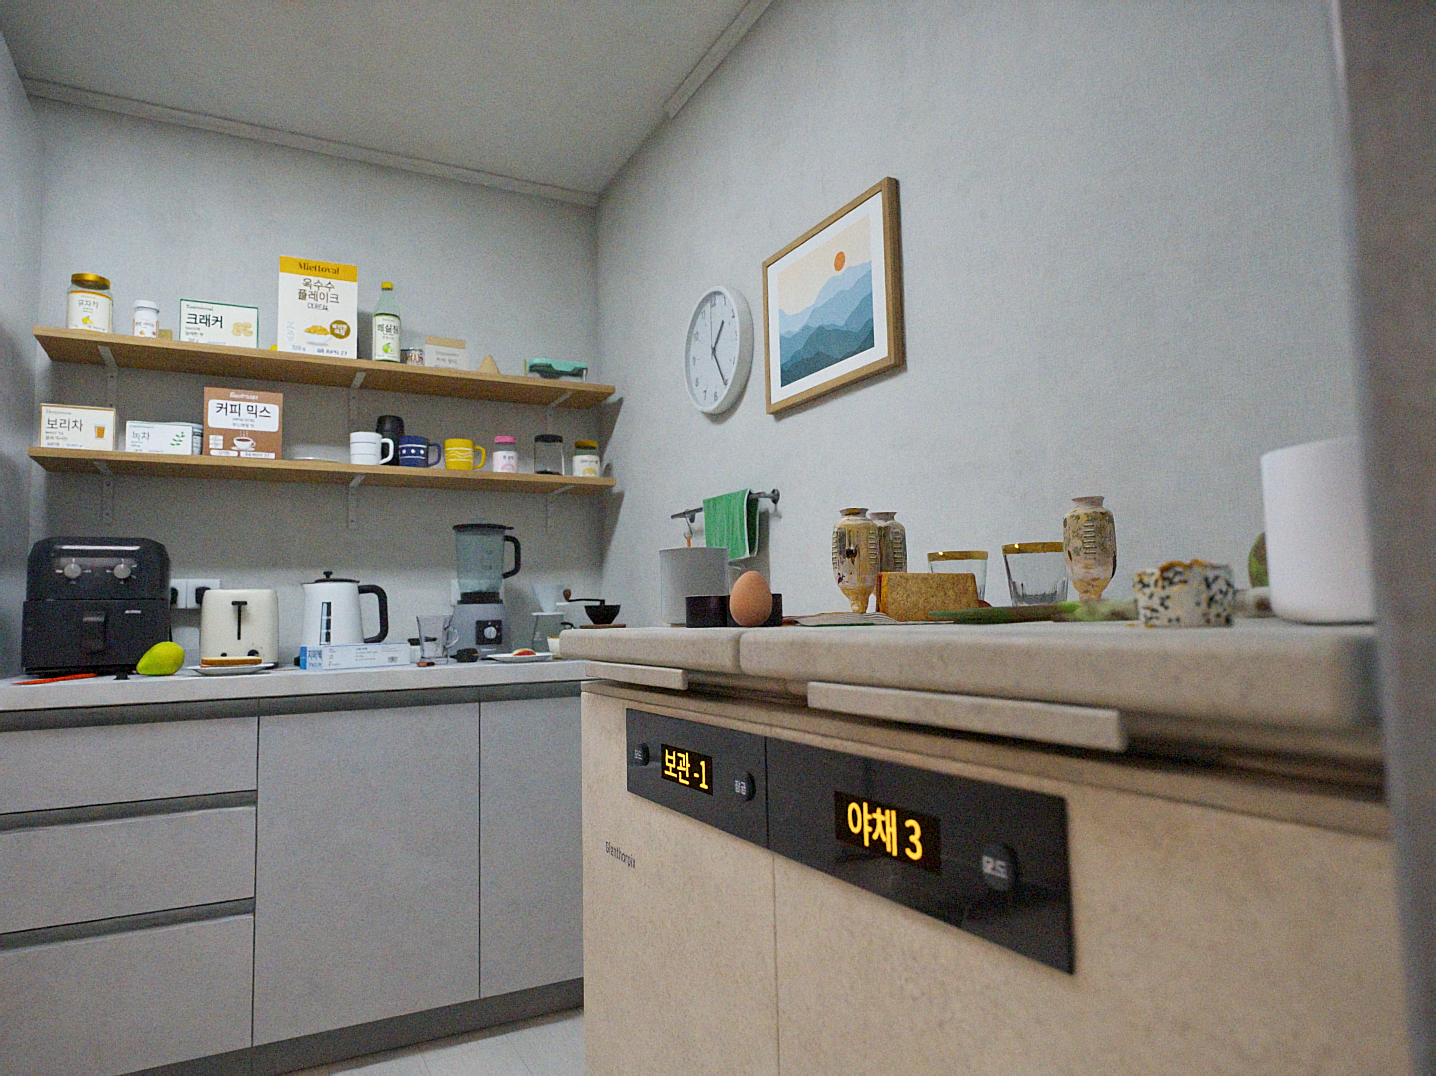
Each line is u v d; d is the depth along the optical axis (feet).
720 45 7.289
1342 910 1.172
